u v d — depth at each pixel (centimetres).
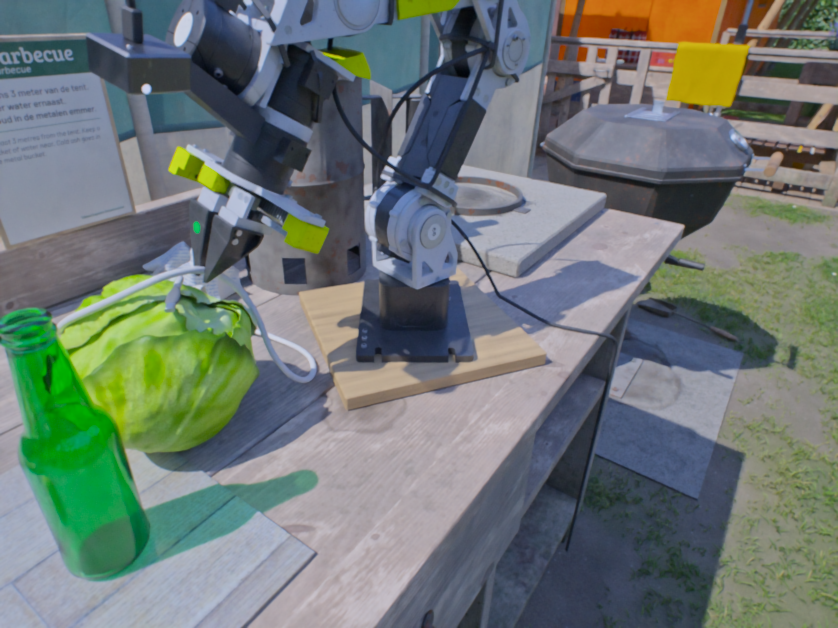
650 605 126.8
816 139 372.2
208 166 45.4
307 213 42.5
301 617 36.6
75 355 42.9
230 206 45.0
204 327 45.5
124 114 99.9
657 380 202.2
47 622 35.6
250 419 53.1
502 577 118.7
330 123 65.6
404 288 60.2
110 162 70.5
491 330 65.1
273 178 44.7
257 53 39.7
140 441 42.9
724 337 229.6
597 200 104.3
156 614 36.2
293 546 40.7
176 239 82.2
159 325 42.6
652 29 670.5
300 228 42.4
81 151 67.3
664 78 409.1
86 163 68.2
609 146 150.3
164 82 33.6
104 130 68.8
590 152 151.8
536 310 73.2
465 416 54.4
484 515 57.4
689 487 158.2
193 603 36.8
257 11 42.8
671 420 183.1
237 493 45.4
